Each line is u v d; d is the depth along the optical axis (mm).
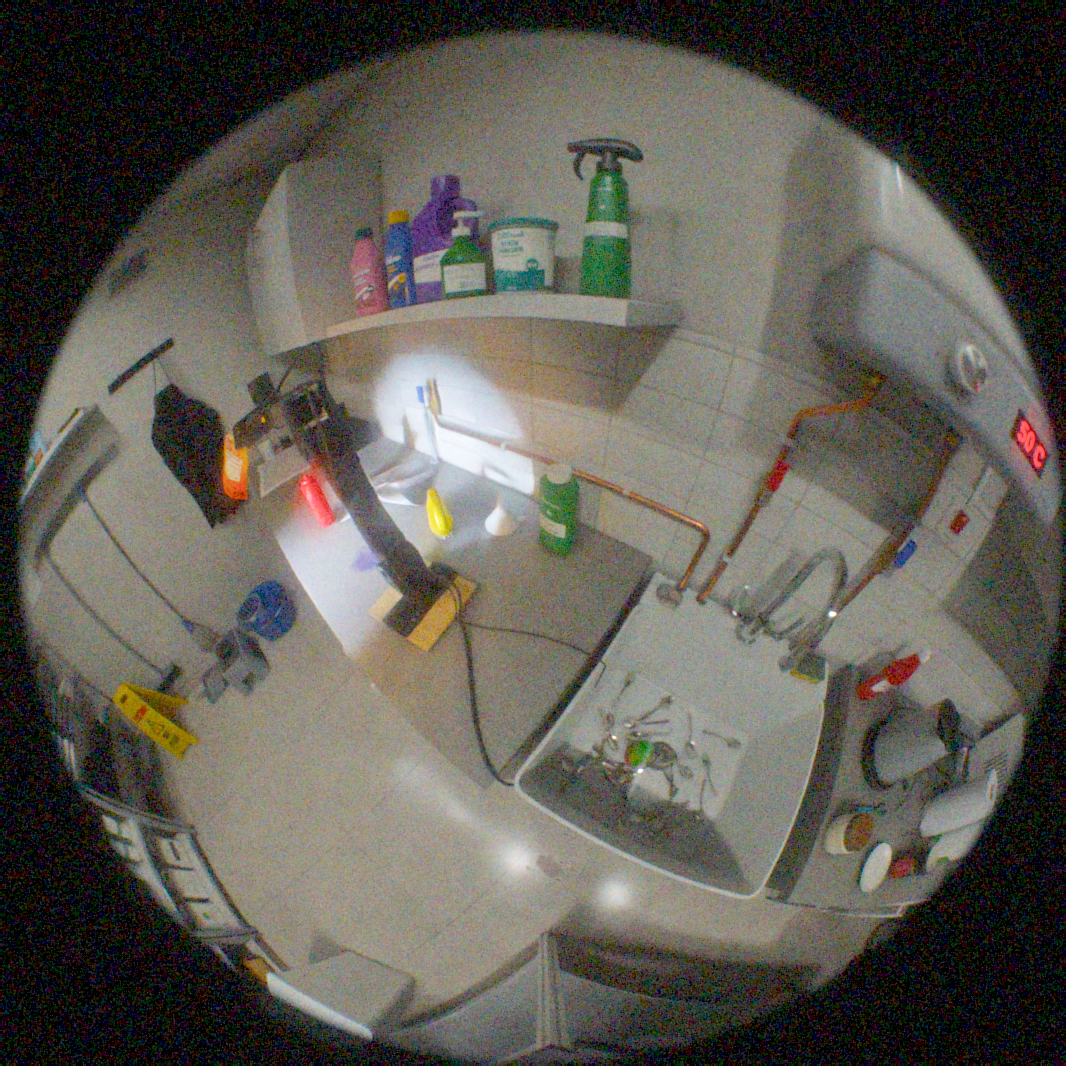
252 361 916
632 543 767
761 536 528
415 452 1105
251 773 852
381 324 458
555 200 321
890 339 86
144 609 718
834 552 330
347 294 577
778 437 401
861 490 336
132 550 615
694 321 374
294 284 435
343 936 366
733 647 599
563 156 237
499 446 794
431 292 442
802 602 532
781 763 477
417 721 467
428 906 612
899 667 323
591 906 650
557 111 146
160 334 377
